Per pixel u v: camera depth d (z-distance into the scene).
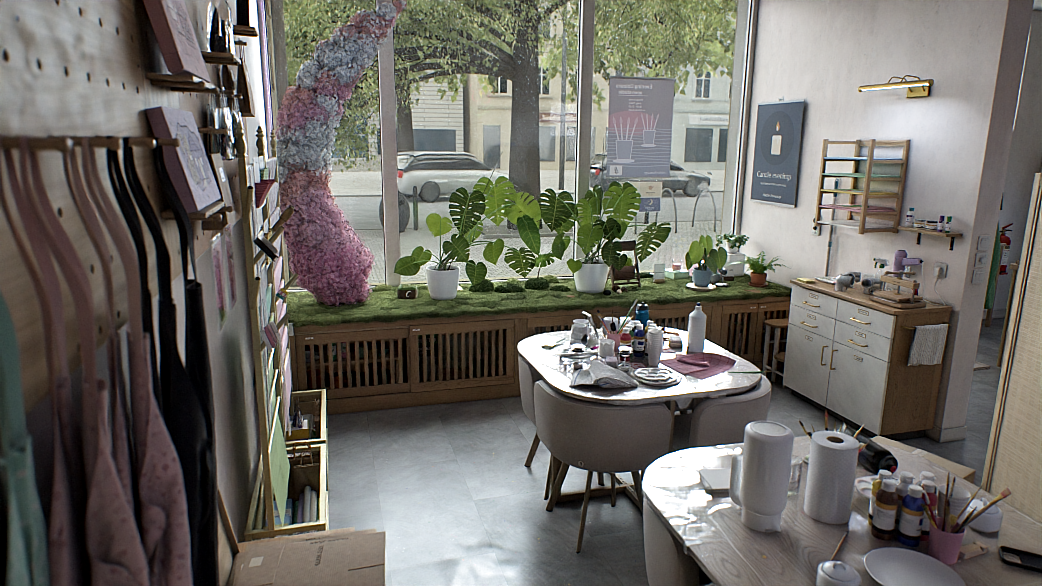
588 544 3.083
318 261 4.453
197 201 1.558
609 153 5.614
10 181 0.787
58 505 0.765
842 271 4.905
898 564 1.716
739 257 5.857
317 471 3.283
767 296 5.253
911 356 3.946
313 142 4.349
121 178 1.188
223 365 2.531
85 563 0.929
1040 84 6.692
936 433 4.187
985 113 3.781
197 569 1.234
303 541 2.201
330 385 4.487
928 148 4.151
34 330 0.874
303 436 3.774
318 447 3.375
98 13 1.194
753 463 1.835
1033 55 6.592
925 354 3.966
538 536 3.142
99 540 0.815
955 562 1.736
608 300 4.935
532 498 3.476
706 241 5.332
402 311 4.549
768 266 5.389
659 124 5.682
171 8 1.528
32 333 0.868
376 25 4.344
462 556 2.986
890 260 4.478
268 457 2.578
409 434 4.218
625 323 3.440
